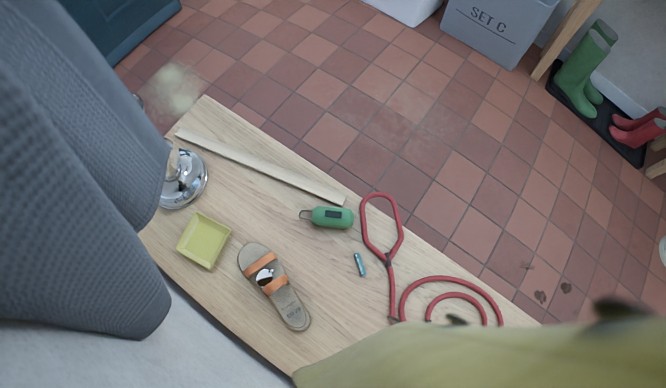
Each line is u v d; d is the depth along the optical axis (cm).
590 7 89.4
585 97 126.8
